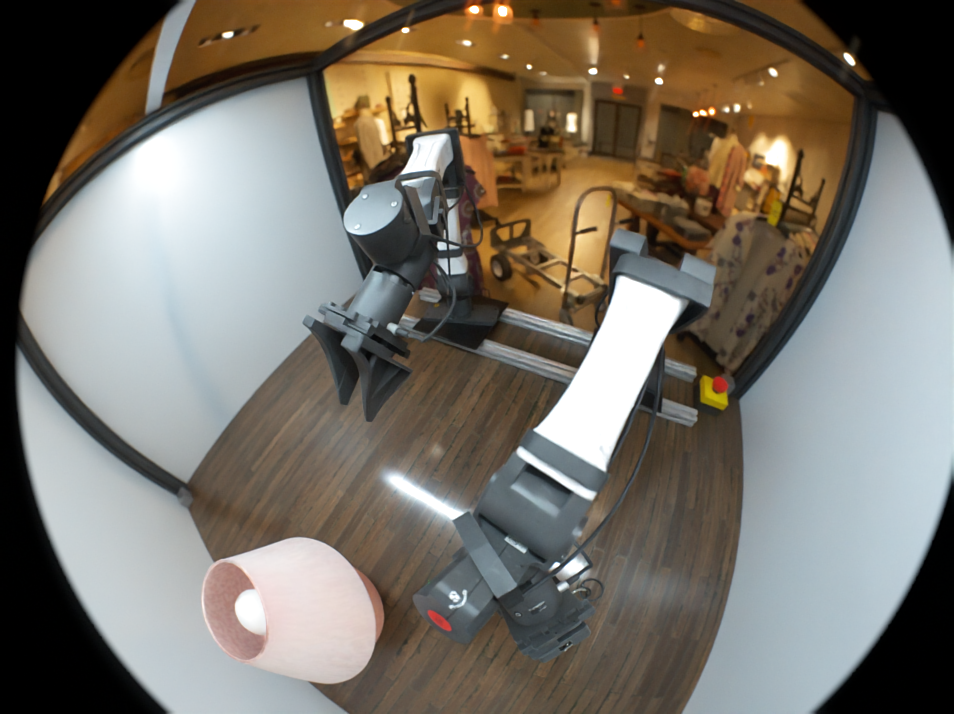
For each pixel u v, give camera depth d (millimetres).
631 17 1194
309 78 378
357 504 450
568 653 265
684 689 160
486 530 200
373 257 234
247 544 362
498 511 182
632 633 270
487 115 6671
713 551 331
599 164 7104
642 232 3200
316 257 717
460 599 140
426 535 416
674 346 1802
